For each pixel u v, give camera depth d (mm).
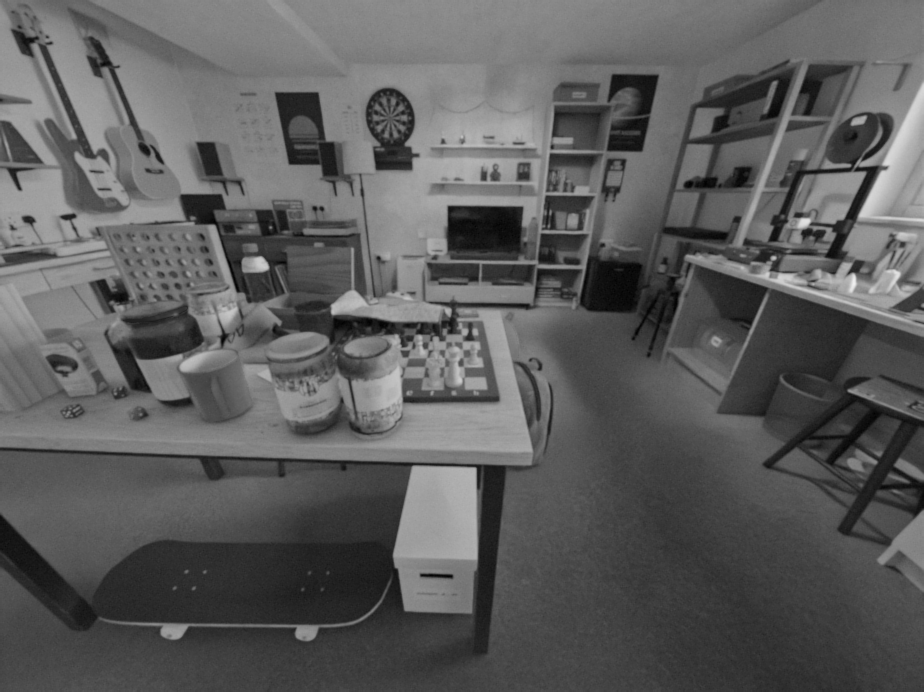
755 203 1802
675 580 953
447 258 3040
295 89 2799
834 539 1067
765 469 1349
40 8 1843
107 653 780
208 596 826
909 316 936
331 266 902
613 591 926
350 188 3146
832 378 1585
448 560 754
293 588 849
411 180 3100
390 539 1063
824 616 867
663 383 1971
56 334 742
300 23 1987
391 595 913
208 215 2940
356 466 1347
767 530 1099
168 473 1297
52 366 514
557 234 3257
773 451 1446
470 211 2917
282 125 2919
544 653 797
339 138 2958
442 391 557
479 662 780
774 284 1330
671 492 1242
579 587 936
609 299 3067
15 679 730
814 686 739
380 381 424
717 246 2056
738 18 1914
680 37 2168
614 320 2963
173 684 733
